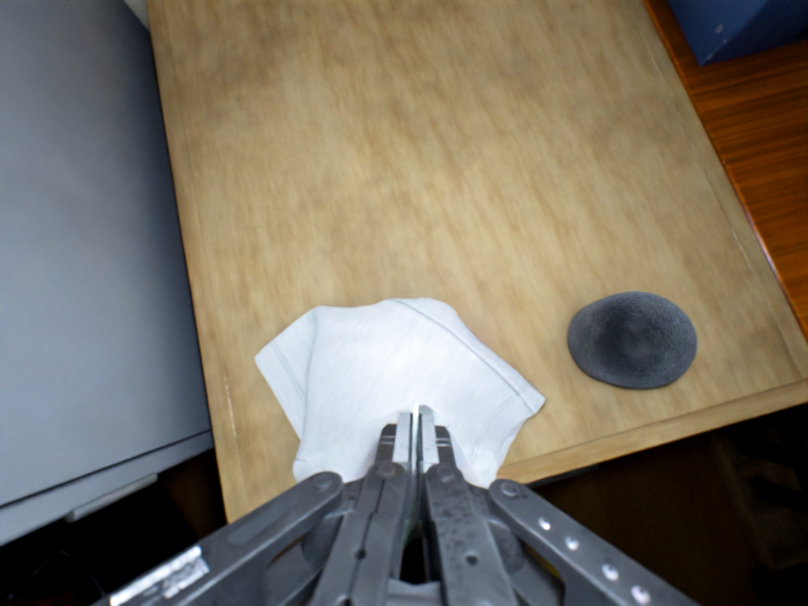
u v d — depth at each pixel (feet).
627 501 3.408
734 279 0.797
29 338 0.490
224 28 0.943
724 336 0.774
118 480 0.570
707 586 3.265
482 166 0.858
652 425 0.753
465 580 0.170
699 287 0.795
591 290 0.797
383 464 0.289
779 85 0.887
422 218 0.835
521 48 0.918
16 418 0.449
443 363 0.628
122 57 0.882
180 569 0.186
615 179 0.846
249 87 0.908
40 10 0.664
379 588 0.165
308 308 0.799
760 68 0.897
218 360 0.780
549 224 0.828
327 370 0.662
